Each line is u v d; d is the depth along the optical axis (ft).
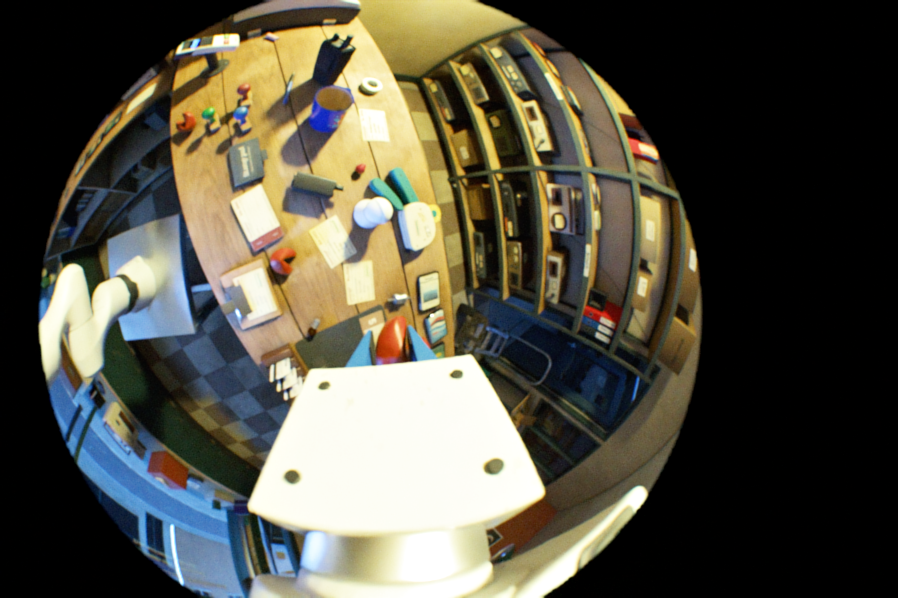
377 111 1.144
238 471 4.914
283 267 1.314
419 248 1.647
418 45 1.381
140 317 1.283
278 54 0.533
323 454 0.192
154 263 1.228
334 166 1.260
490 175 3.498
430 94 3.135
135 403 2.258
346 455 0.190
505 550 2.475
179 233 1.279
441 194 4.924
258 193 1.113
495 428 0.184
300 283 1.509
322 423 0.239
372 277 1.712
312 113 0.894
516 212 3.649
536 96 1.342
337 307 1.697
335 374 0.340
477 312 5.967
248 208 1.127
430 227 1.612
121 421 1.568
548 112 1.606
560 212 2.640
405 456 0.180
